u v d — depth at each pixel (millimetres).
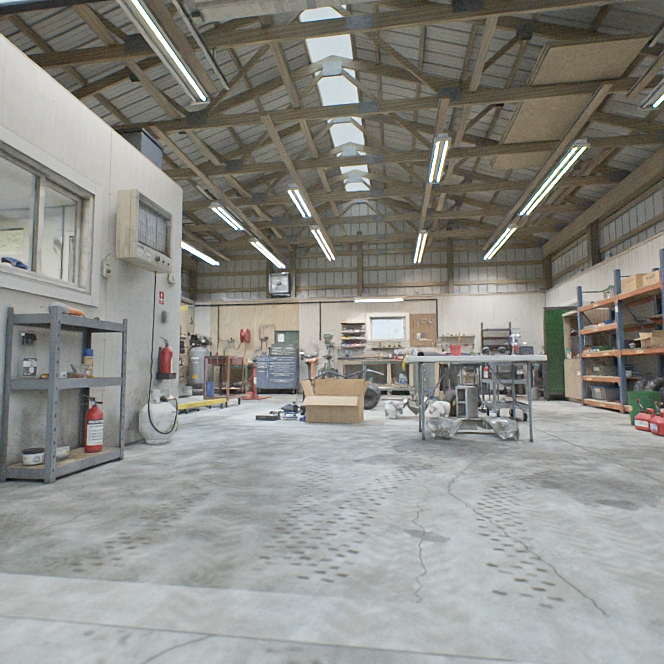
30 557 1496
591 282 8223
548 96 4864
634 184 6670
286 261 11930
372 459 3086
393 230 11560
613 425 4843
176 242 4636
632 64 5174
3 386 2560
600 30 4910
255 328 11722
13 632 1068
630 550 1532
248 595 1238
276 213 11613
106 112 6408
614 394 6817
